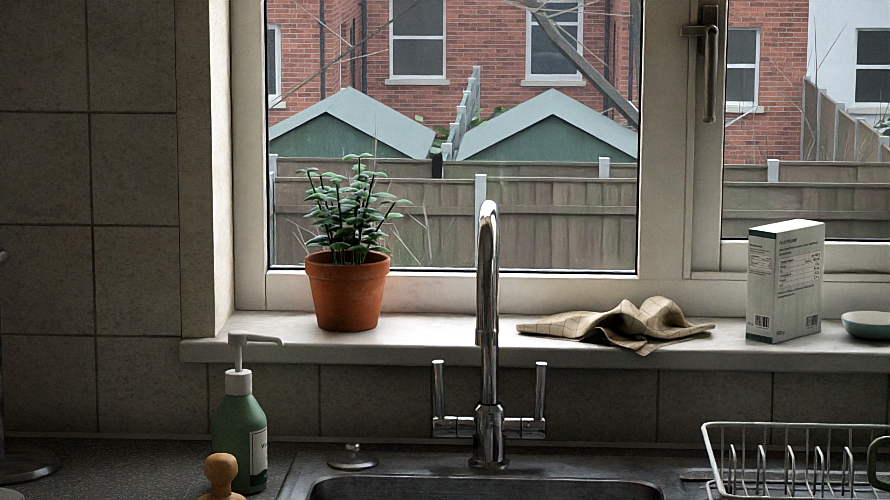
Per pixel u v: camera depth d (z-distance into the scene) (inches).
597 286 109.94
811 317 105.85
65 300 104.90
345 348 103.63
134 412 105.82
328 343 103.76
